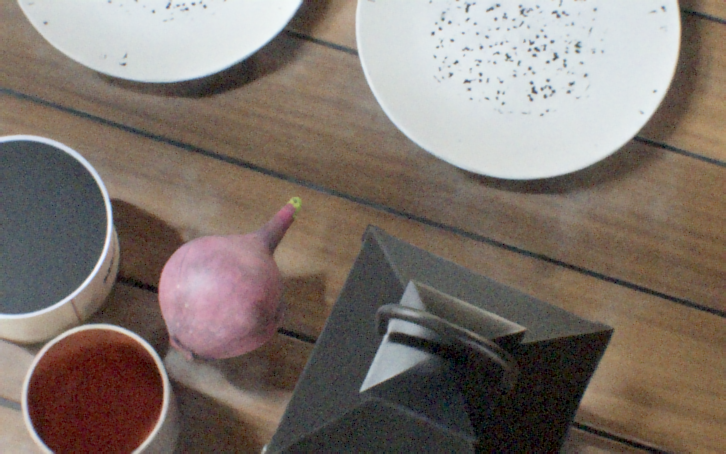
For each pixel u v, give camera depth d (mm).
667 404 1092
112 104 1152
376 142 1144
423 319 778
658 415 1090
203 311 1042
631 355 1102
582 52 1151
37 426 1050
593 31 1156
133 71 1140
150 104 1152
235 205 1131
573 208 1130
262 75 1158
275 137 1145
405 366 817
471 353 817
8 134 1146
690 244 1123
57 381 1080
